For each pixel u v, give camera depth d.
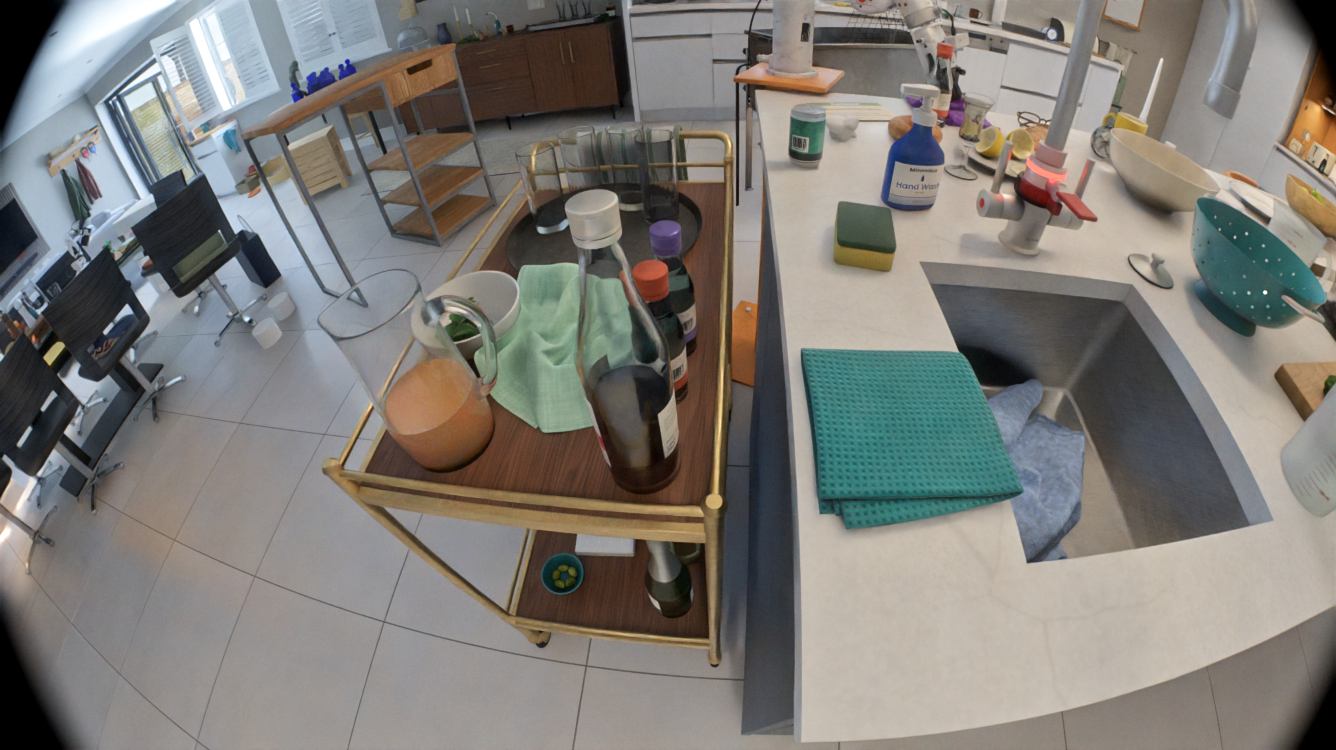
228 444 1.549
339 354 1.872
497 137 3.595
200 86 3.383
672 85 3.186
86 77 2.585
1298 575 0.194
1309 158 1.493
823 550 0.296
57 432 1.059
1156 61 2.586
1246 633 0.186
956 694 0.223
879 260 0.482
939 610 0.260
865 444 0.336
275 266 2.399
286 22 3.063
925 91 0.471
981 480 0.307
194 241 1.618
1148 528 0.420
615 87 3.345
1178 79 2.611
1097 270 0.489
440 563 0.649
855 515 0.302
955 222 0.562
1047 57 2.526
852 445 0.336
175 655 0.932
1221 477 0.316
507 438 0.529
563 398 0.544
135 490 1.376
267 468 1.462
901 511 0.301
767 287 0.826
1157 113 2.933
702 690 0.988
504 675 1.019
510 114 3.536
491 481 0.491
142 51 2.846
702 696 0.978
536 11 3.243
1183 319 0.421
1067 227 0.482
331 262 2.465
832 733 0.219
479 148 2.393
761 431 0.909
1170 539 0.379
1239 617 0.196
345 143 4.119
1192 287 0.464
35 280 1.770
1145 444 0.446
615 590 0.944
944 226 0.555
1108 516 0.477
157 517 1.290
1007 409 0.550
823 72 1.024
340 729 0.884
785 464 0.495
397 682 0.989
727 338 0.613
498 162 3.159
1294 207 0.673
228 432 1.594
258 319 2.155
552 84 3.339
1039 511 0.455
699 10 2.789
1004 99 2.859
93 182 3.498
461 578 0.706
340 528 1.298
